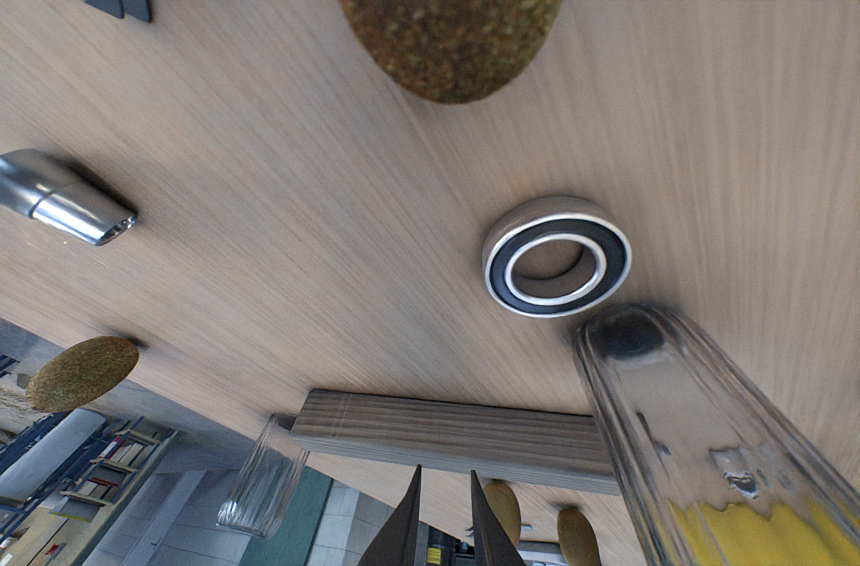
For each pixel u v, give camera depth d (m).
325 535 2.897
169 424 3.532
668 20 0.079
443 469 0.227
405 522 0.143
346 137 0.113
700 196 0.107
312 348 0.222
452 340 0.188
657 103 0.091
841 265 0.116
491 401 0.232
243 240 0.158
